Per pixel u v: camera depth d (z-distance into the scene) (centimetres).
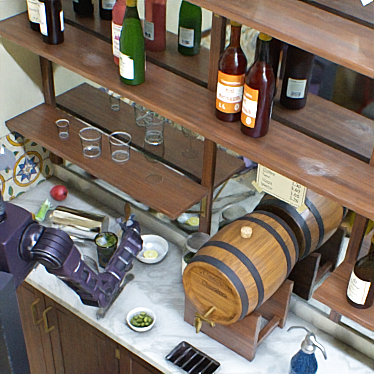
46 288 254.4
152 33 226.4
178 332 246.2
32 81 267.4
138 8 224.1
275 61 204.3
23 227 191.5
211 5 180.1
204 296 227.7
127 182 246.0
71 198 292.7
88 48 234.2
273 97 211.8
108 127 265.1
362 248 223.6
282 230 231.0
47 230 193.1
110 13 232.5
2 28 237.6
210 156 239.4
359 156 205.1
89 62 227.5
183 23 216.7
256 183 235.2
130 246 236.6
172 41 223.3
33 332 285.4
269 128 210.8
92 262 262.5
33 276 257.9
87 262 264.0
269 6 182.4
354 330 246.3
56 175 301.1
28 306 275.0
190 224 267.8
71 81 263.2
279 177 227.8
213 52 214.1
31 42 232.8
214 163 242.1
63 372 289.0
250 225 226.9
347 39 173.3
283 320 249.6
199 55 219.9
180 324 249.0
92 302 219.5
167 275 266.1
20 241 192.1
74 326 261.2
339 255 231.1
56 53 229.3
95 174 249.2
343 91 196.3
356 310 212.9
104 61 229.0
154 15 221.8
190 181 250.5
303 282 248.3
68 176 296.2
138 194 241.8
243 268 215.8
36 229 192.7
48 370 296.9
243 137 205.6
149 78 224.3
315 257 238.1
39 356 295.0
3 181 279.1
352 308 213.4
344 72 192.8
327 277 222.2
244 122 203.6
